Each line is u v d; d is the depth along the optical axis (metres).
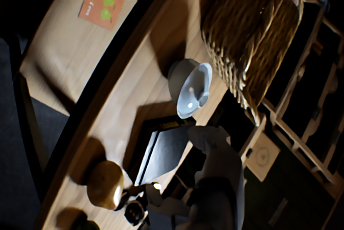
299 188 1.739
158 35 0.352
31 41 0.590
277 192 1.834
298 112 1.880
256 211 1.883
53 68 0.707
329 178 1.341
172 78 0.392
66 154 0.350
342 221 2.726
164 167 0.532
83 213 0.434
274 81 2.057
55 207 0.355
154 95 0.425
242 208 0.209
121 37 0.394
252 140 1.585
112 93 0.340
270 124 1.898
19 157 1.065
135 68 0.351
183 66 0.384
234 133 2.154
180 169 1.767
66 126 0.410
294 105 1.913
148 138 0.432
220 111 2.194
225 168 0.188
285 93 1.550
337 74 1.622
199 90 0.387
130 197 0.559
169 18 0.350
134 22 0.389
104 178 0.363
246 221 1.902
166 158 0.515
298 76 1.727
